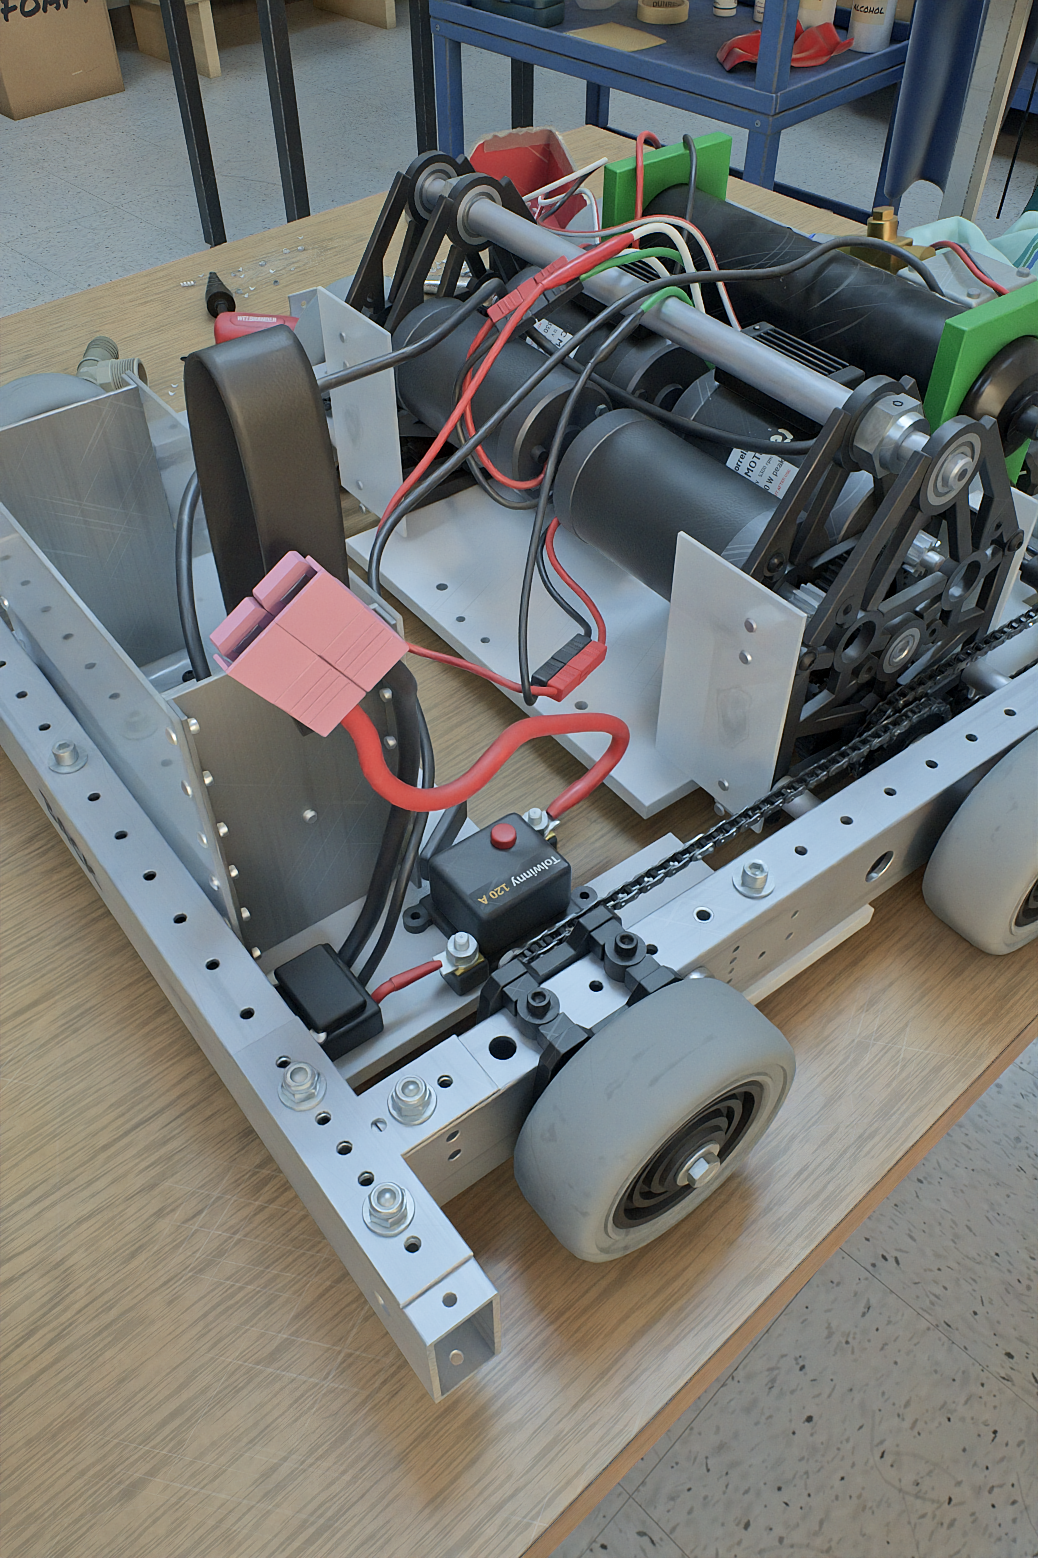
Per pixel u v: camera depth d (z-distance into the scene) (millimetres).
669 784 554
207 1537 370
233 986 418
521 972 407
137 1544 369
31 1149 458
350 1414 394
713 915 439
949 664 537
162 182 3063
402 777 426
